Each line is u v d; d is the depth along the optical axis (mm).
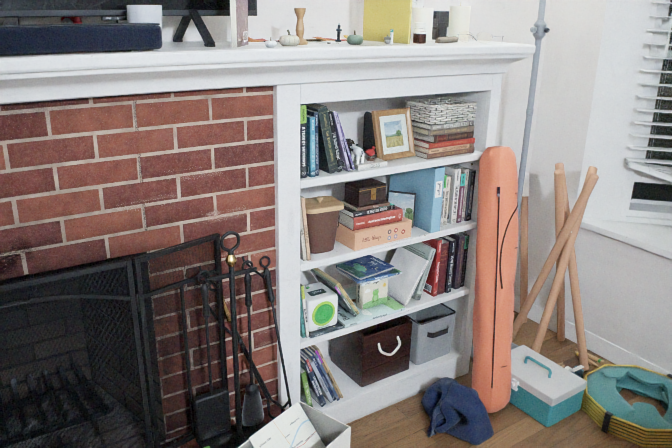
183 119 1537
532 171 2835
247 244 1759
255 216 1745
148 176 1532
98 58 1249
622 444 2112
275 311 1891
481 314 2184
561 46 2579
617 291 2552
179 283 1598
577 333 2535
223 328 1752
